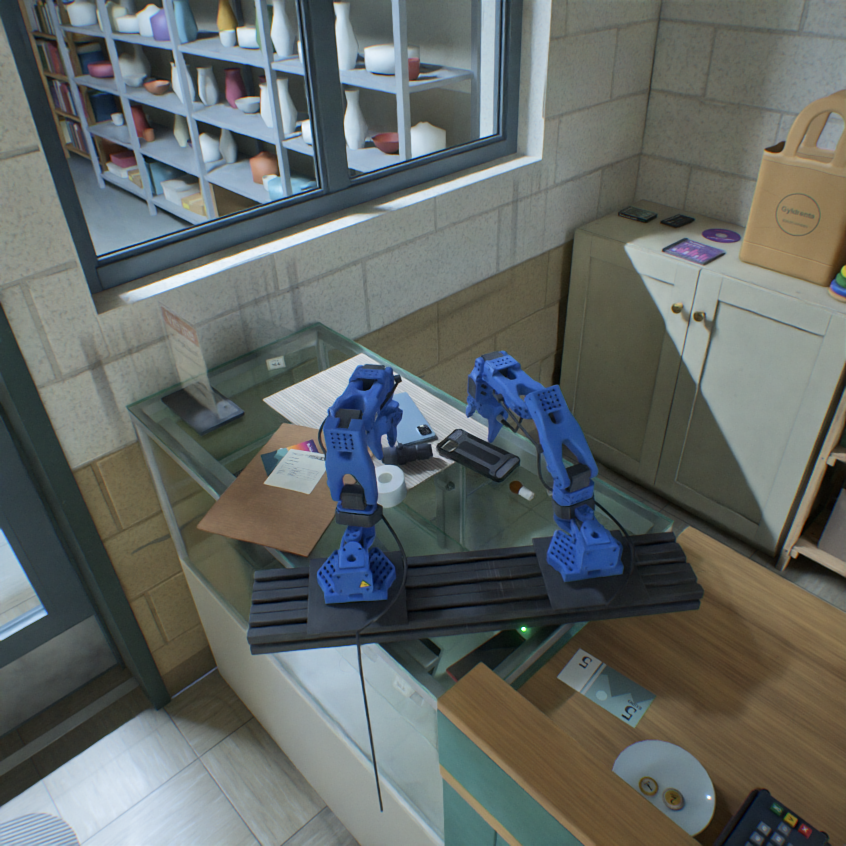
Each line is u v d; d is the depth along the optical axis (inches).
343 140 67.19
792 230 75.24
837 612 41.33
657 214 93.75
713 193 90.92
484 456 50.09
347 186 69.49
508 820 31.53
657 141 93.44
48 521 67.09
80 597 73.31
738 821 30.91
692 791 33.16
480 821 34.67
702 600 42.44
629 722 36.27
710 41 82.88
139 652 70.89
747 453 85.89
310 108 63.83
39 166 46.57
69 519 59.07
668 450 94.54
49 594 70.54
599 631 40.92
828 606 41.71
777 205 75.28
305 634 37.31
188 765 71.31
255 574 40.55
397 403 42.83
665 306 85.58
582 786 28.20
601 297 92.21
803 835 30.01
